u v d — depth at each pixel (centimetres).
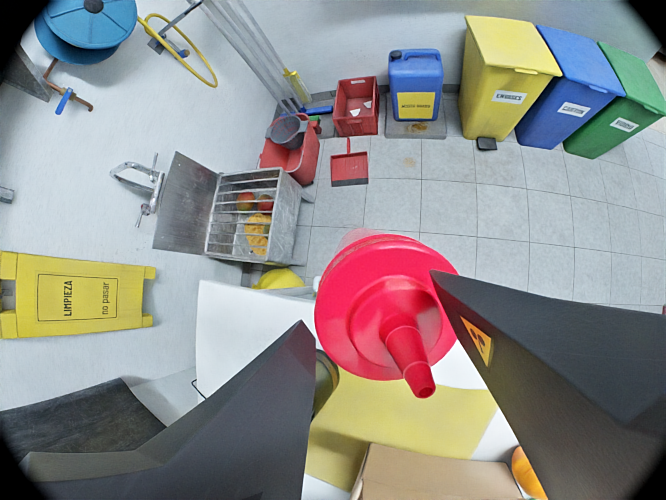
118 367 59.3
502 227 103.8
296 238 139.0
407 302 6.2
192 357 99.1
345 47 97.7
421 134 117.8
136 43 45.5
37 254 33.1
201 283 42.5
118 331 61.6
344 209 131.8
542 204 97.0
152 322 70.8
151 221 75.8
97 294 50.0
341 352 7.3
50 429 19.9
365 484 18.0
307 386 5.8
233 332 38.6
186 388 77.8
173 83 69.1
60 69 25.0
